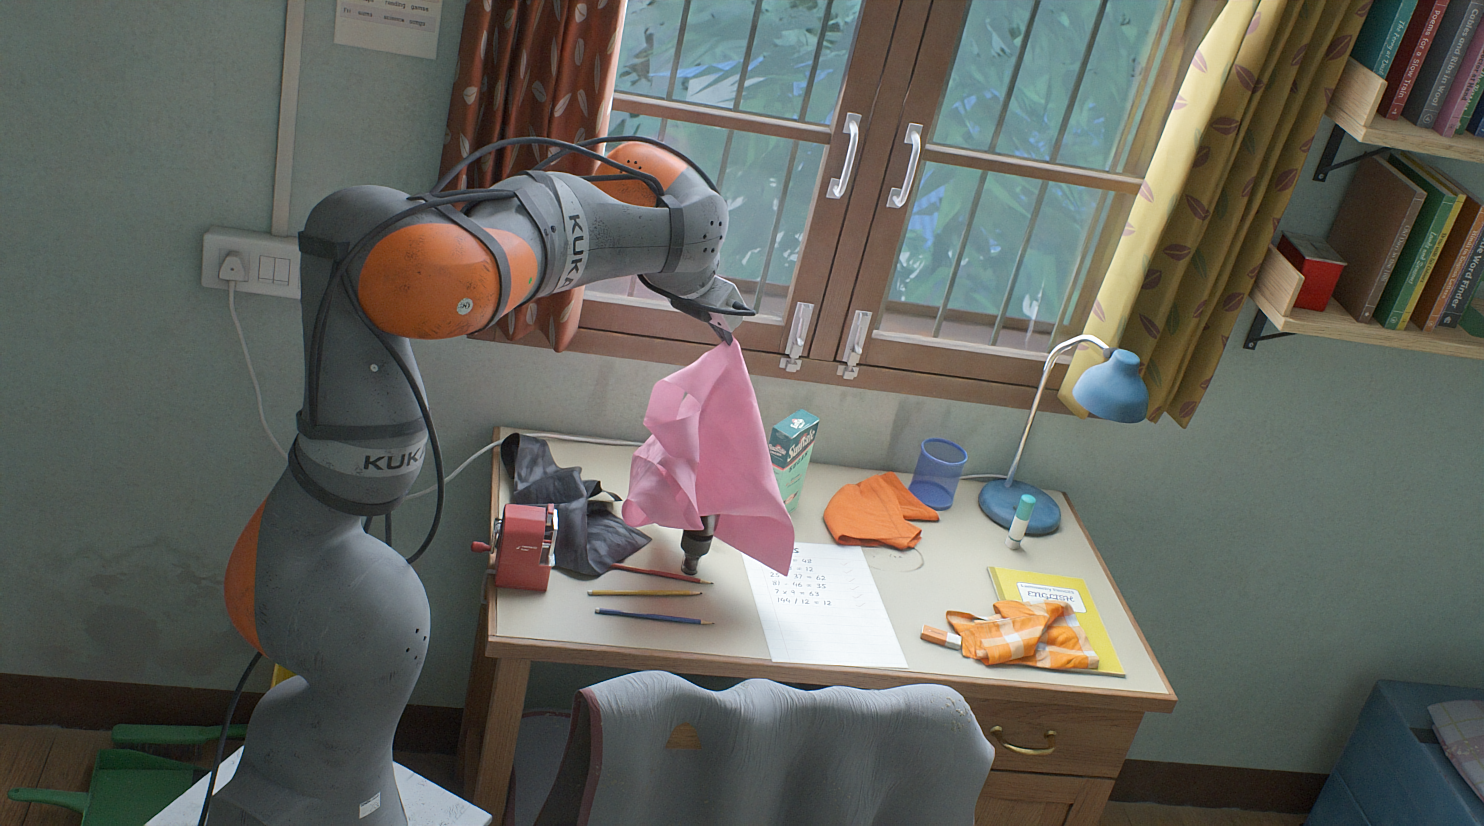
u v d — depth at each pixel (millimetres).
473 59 2141
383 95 2284
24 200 2295
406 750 2922
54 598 2652
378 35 2234
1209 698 3125
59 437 2499
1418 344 2477
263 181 2327
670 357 2559
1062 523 2700
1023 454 2761
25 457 2509
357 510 1631
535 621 2157
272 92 2261
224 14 2196
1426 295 2504
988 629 2341
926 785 1924
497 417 2584
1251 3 2235
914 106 2391
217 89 2249
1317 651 3097
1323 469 2865
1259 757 3229
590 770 1838
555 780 1952
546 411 2591
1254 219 2483
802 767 1931
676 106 2351
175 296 2402
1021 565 2553
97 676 2744
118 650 2722
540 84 2234
